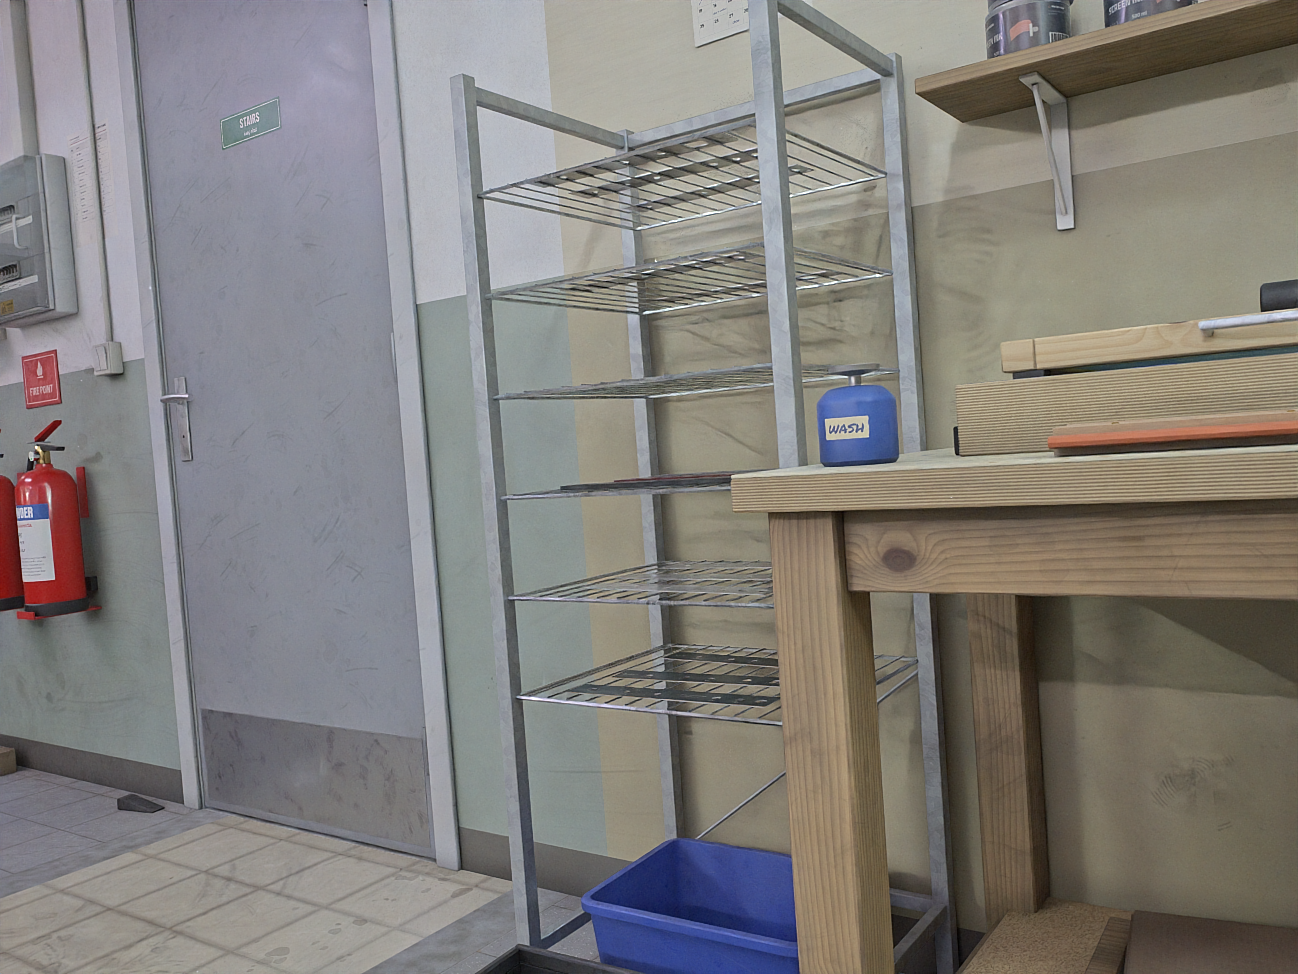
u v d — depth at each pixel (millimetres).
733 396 1738
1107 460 810
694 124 1702
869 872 1006
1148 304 1377
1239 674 1347
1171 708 1396
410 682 2234
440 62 2056
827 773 996
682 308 1746
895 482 906
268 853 2357
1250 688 1342
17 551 3052
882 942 1024
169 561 2692
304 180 2313
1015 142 1457
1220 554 809
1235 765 1357
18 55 2907
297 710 2460
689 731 1835
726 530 1764
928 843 1601
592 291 1533
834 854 998
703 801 1829
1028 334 1465
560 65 1892
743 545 1748
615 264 1854
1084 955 1315
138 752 2866
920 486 894
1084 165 1409
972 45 1481
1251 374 898
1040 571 887
